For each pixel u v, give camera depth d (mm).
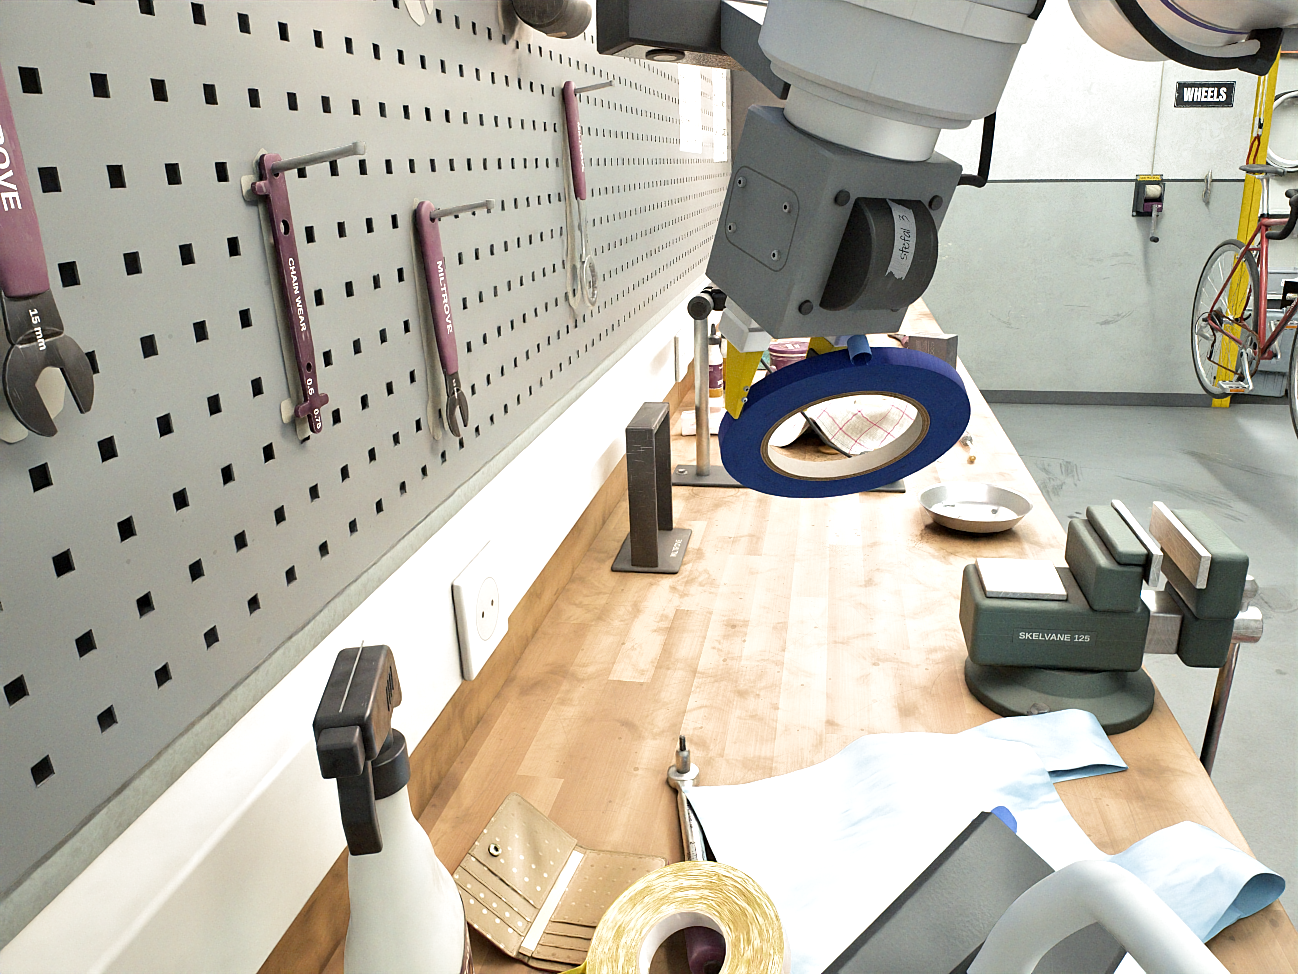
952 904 135
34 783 351
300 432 536
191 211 435
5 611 337
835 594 1042
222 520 467
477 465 815
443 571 682
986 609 787
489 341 834
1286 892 1703
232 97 460
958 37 291
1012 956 99
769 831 664
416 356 687
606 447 1132
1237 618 781
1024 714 784
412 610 622
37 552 352
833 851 643
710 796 682
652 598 1049
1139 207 4714
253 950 436
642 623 993
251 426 489
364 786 371
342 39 563
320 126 544
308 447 546
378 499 635
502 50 838
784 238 348
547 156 983
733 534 1220
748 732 795
